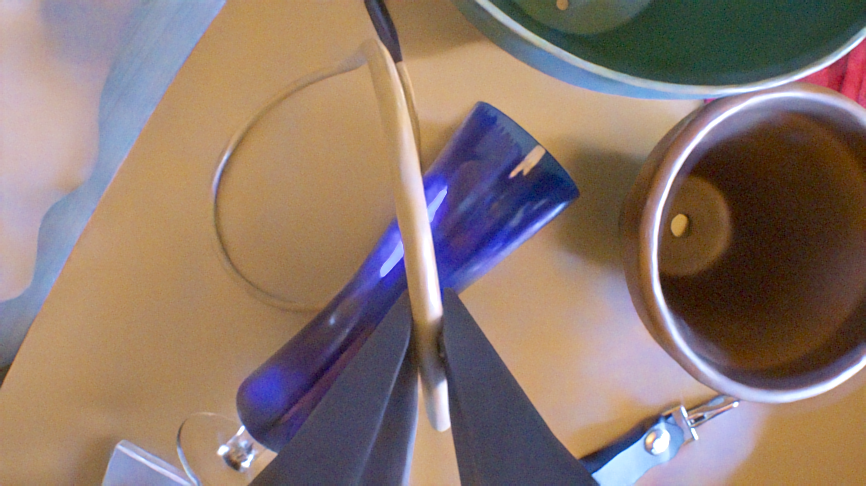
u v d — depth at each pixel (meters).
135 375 0.280
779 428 0.285
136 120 0.547
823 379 0.179
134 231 0.271
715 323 0.225
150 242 0.272
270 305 0.271
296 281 0.274
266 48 0.262
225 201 0.270
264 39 0.261
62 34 0.217
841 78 0.259
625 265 0.192
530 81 0.264
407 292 0.093
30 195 0.237
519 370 0.280
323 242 0.272
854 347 0.182
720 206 0.264
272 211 0.271
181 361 0.279
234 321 0.277
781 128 0.195
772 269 0.236
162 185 0.269
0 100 0.193
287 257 0.273
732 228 0.264
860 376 0.282
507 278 0.275
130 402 0.281
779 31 0.187
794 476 0.288
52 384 0.280
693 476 0.287
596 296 0.276
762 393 0.179
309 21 0.261
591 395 0.282
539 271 0.274
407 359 0.080
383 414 0.067
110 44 0.254
